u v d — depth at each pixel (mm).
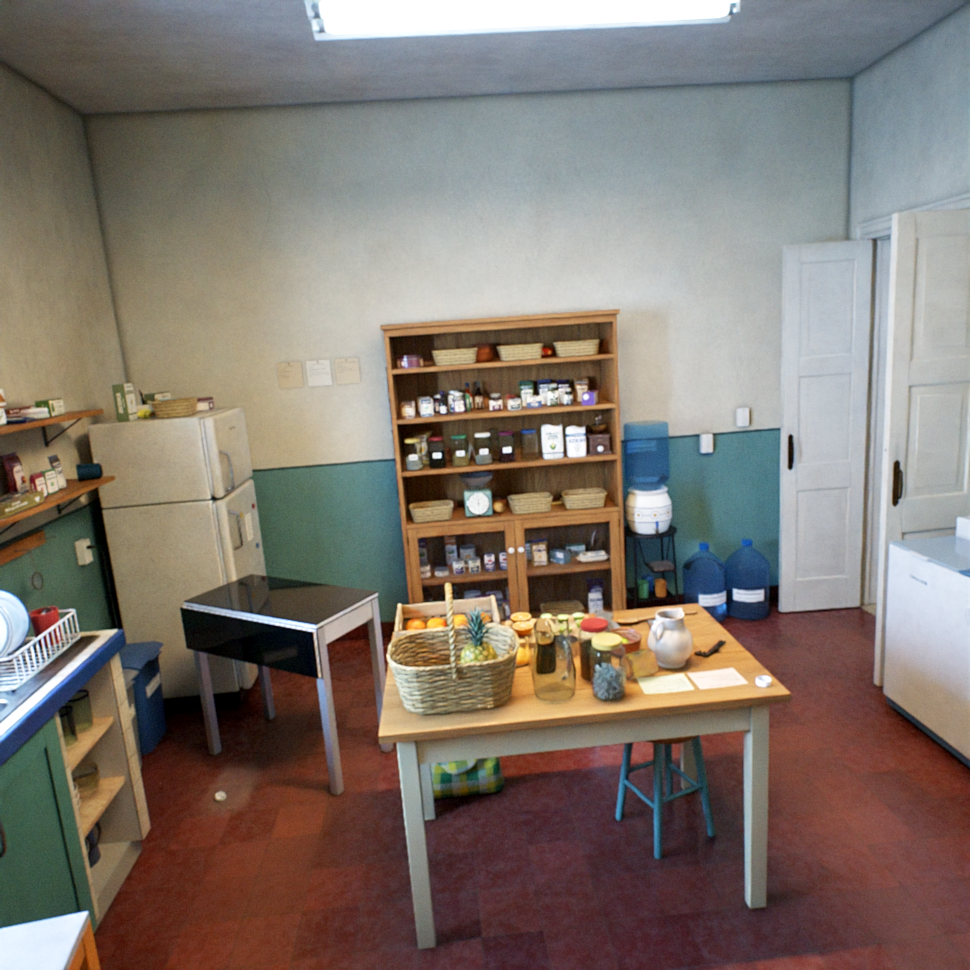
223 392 4282
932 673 3034
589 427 4232
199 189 4060
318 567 4530
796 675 3759
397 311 4269
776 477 4649
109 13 2835
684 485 4612
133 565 3645
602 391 4396
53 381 3413
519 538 4210
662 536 4279
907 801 2730
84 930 1174
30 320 3259
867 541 4532
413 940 2250
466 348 4318
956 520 3455
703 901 2323
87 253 3863
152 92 3686
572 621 2682
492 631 2319
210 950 2266
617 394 4092
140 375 4227
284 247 4153
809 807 2735
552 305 4332
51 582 3254
